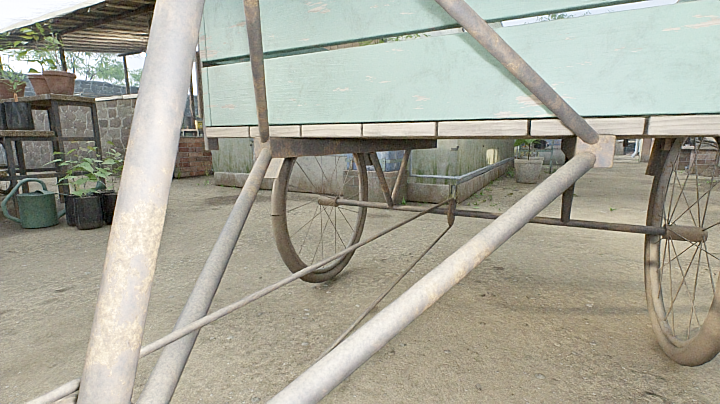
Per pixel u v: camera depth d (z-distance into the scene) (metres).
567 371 0.880
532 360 0.924
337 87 0.618
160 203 0.222
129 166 0.215
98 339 0.205
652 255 1.142
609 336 1.038
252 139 4.068
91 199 2.265
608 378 0.854
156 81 0.219
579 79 0.456
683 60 0.408
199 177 5.468
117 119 5.390
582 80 0.454
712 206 3.113
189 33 0.230
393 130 0.582
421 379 0.853
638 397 0.790
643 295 1.313
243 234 2.172
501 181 5.022
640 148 9.575
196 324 0.330
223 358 0.934
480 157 4.131
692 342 0.759
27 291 1.348
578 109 0.461
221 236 0.458
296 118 0.668
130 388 0.216
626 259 1.712
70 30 5.726
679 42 0.407
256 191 0.570
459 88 0.525
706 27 0.395
